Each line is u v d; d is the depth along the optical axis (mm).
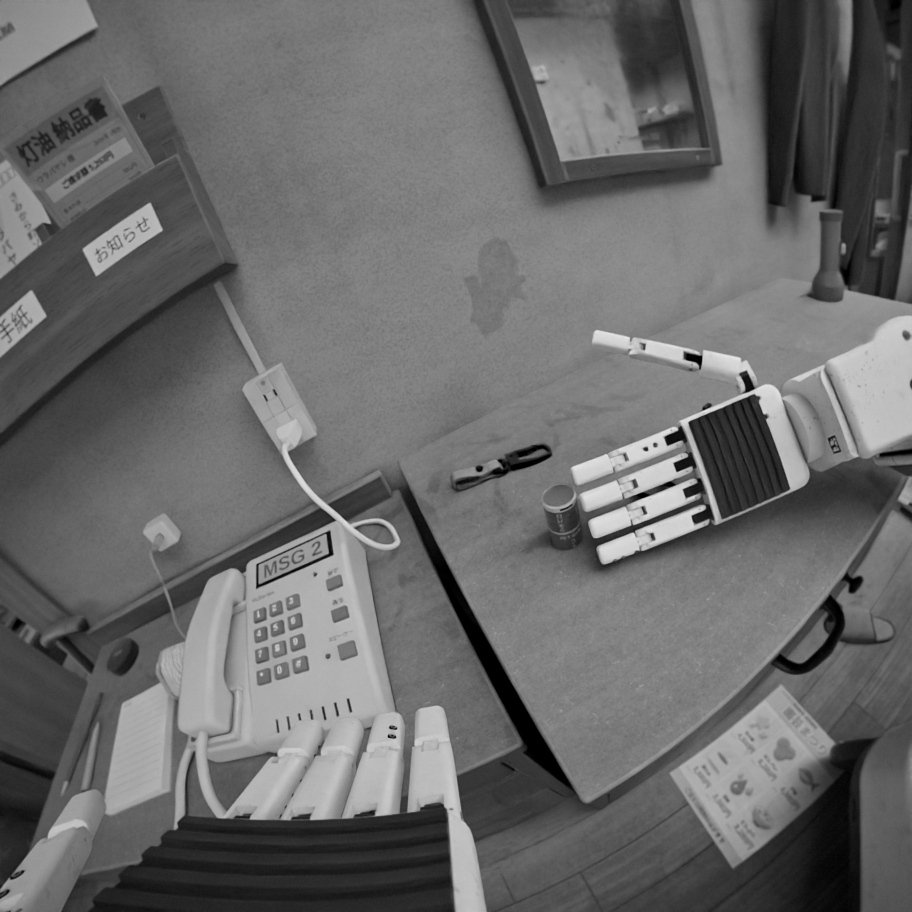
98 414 323
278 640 296
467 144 351
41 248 185
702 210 497
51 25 126
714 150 423
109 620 402
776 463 205
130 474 370
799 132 412
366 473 502
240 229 313
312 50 240
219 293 331
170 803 206
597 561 276
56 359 232
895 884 167
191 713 217
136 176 204
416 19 253
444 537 352
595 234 460
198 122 238
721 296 598
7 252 195
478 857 576
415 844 54
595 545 289
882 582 673
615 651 214
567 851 541
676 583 235
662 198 464
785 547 215
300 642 286
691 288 563
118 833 180
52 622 374
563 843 558
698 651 190
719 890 373
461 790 271
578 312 508
